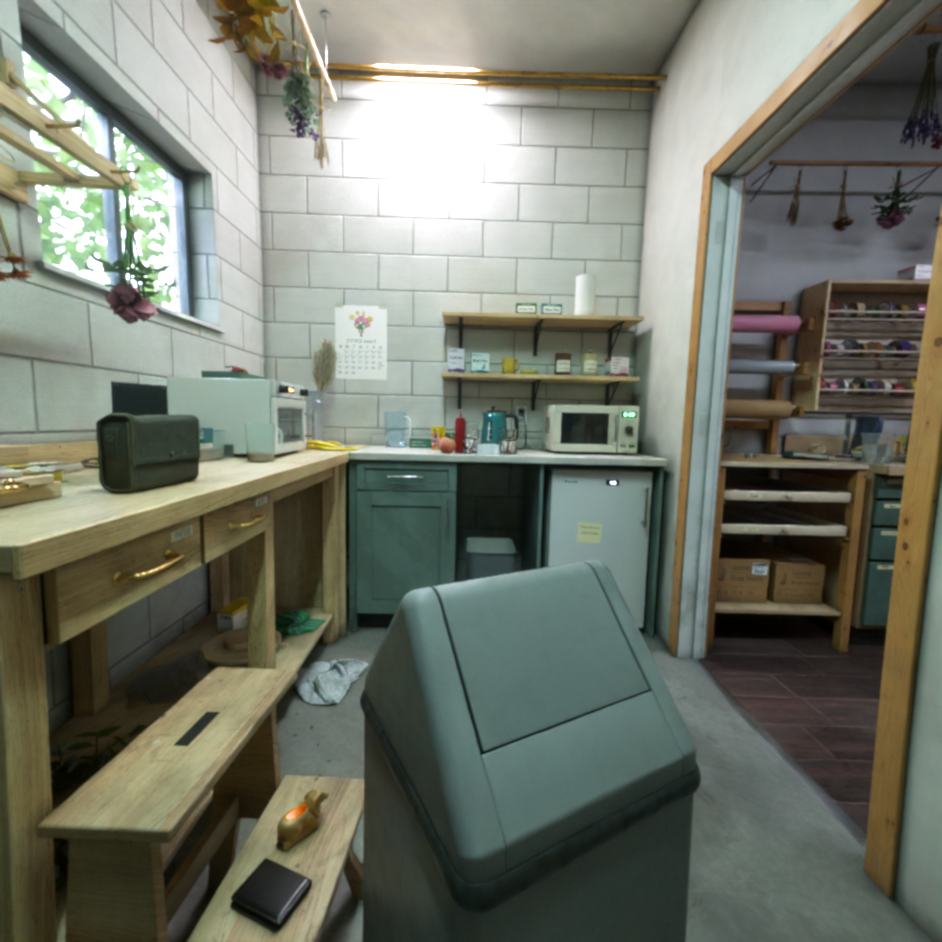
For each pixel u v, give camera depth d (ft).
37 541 1.965
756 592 7.549
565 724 1.802
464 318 8.280
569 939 1.682
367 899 2.467
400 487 7.242
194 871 2.912
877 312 8.331
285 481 4.607
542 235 8.719
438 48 7.845
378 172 8.561
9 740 2.025
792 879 3.673
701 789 4.504
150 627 5.807
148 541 2.751
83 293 4.708
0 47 3.918
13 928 2.098
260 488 4.046
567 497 7.450
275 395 5.829
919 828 3.380
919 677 3.373
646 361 8.398
